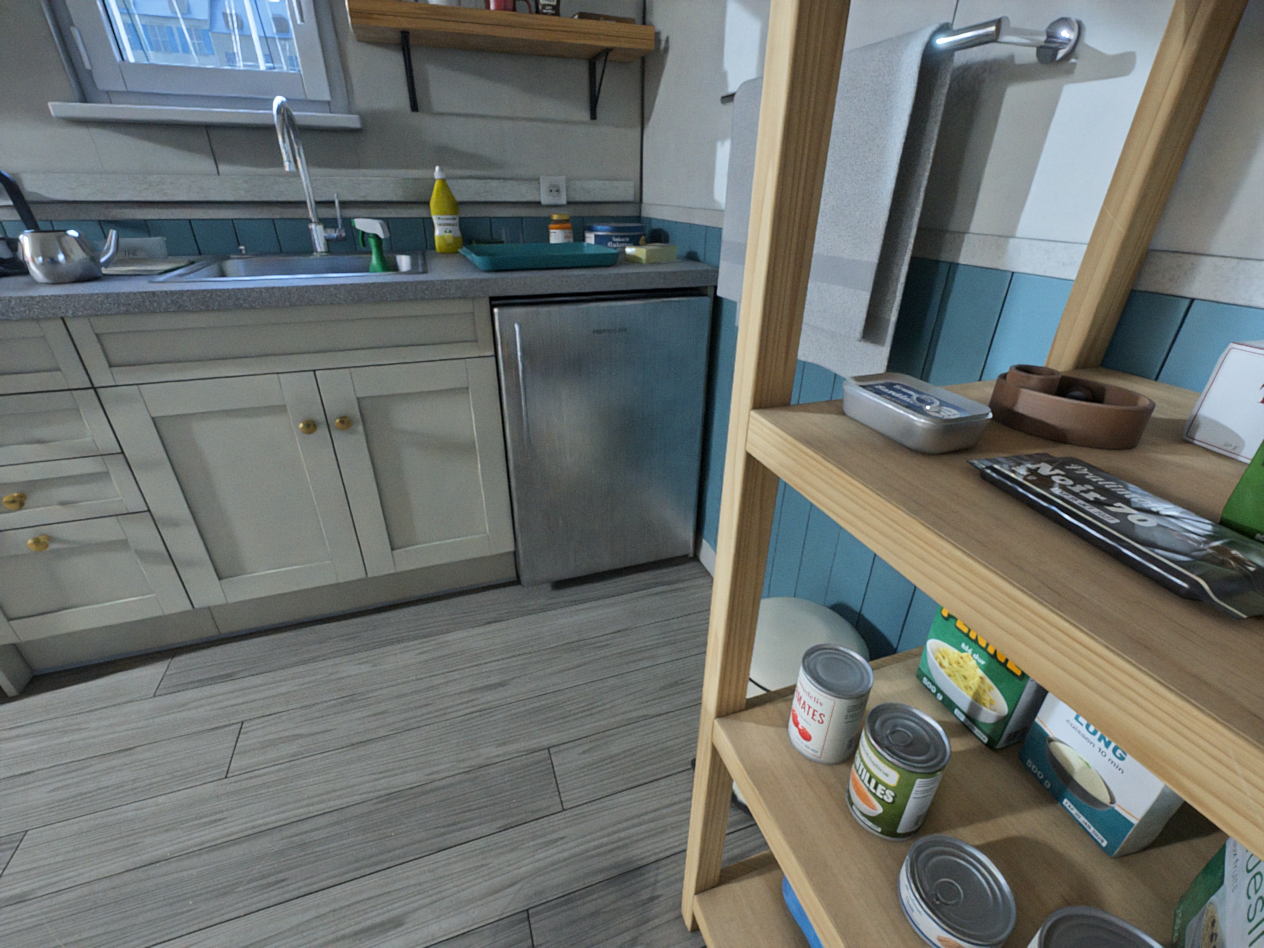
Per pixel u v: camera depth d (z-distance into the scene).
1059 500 0.331
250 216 1.550
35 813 1.087
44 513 1.186
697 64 1.407
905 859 0.540
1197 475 0.389
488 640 1.509
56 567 1.247
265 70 1.448
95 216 1.446
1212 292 0.543
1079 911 0.403
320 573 1.451
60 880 0.984
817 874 0.528
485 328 1.317
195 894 0.966
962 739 0.658
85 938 0.909
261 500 1.329
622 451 1.543
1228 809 0.209
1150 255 0.585
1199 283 0.552
